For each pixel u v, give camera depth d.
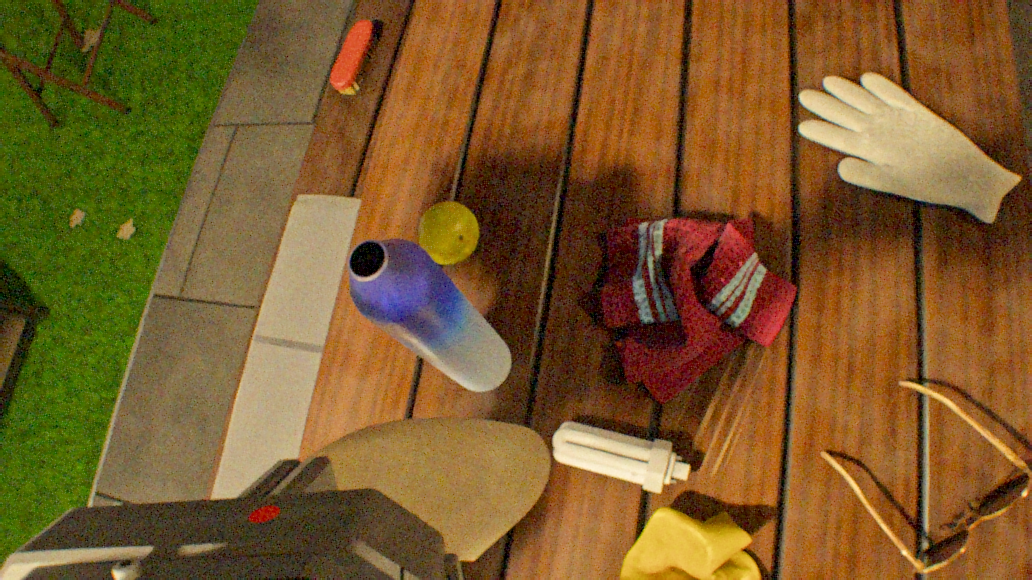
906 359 0.576
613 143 0.725
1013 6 1.460
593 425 0.627
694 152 0.698
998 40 0.658
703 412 0.607
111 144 2.055
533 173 0.736
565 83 0.768
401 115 0.810
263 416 1.042
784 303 0.607
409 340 0.464
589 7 0.810
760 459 0.580
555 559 0.593
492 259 0.712
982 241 0.593
